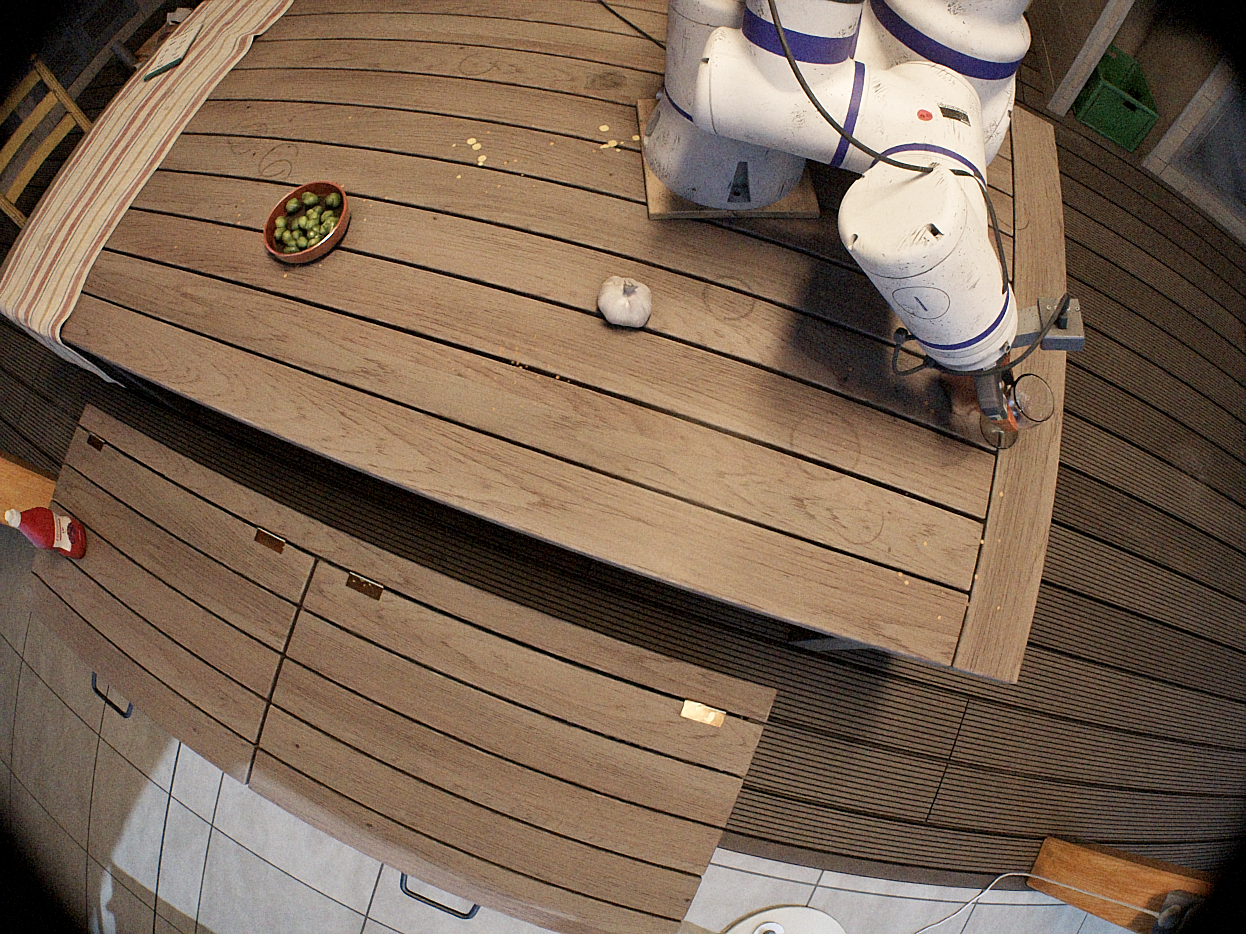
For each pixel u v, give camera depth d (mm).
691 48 553
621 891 813
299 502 1434
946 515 661
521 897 808
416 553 1403
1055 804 1210
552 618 928
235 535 958
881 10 457
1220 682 1259
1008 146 816
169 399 1405
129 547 949
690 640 1353
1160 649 1305
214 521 964
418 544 1410
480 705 892
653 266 751
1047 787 1225
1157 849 1128
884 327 721
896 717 1297
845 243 435
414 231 760
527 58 850
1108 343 1552
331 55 876
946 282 412
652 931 792
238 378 709
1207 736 1215
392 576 943
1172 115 1500
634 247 749
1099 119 1746
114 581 931
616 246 749
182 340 726
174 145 839
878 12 463
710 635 1357
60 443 1482
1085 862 973
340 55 875
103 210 805
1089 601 1353
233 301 740
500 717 888
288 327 727
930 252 389
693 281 736
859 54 505
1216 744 1202
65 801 1172
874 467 676
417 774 862
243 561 946
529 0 900
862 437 685
